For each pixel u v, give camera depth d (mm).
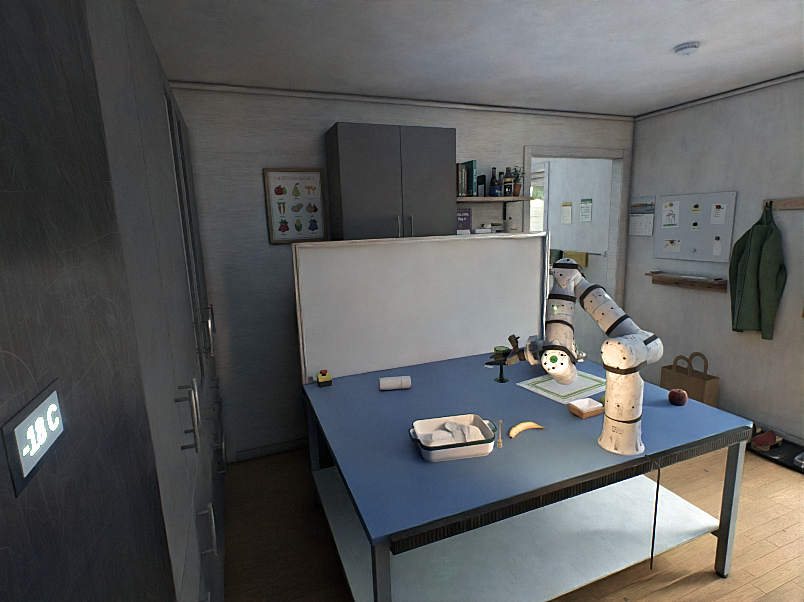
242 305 2851
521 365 2550
